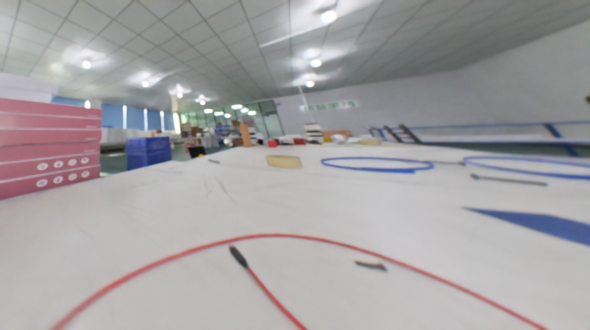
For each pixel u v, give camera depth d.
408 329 0.108
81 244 0.208
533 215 0.231
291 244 0.193
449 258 0.164
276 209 0.281
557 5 2.802
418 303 0.123
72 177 0.712
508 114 4.925
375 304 0.124
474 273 0.146
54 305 0.132
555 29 3.534
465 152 0.782
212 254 0.182
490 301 0.121
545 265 0.152
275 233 0.215
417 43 3.902
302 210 0.274
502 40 3.915
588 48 3.353
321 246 0.188
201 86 6.707
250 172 0.551
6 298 0.140
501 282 0.137
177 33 3.167
